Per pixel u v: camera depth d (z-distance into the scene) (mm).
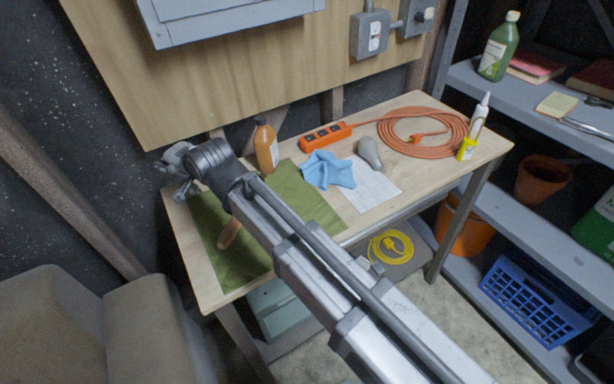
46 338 719
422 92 1126
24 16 581
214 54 698
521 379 1231
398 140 923
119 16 570
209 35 577
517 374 1243
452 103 1520
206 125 795
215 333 1405
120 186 888
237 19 585
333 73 902
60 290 750
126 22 580
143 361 799
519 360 1277
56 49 633
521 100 891
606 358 1175
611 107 834
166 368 786
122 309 898
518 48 1057
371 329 351
